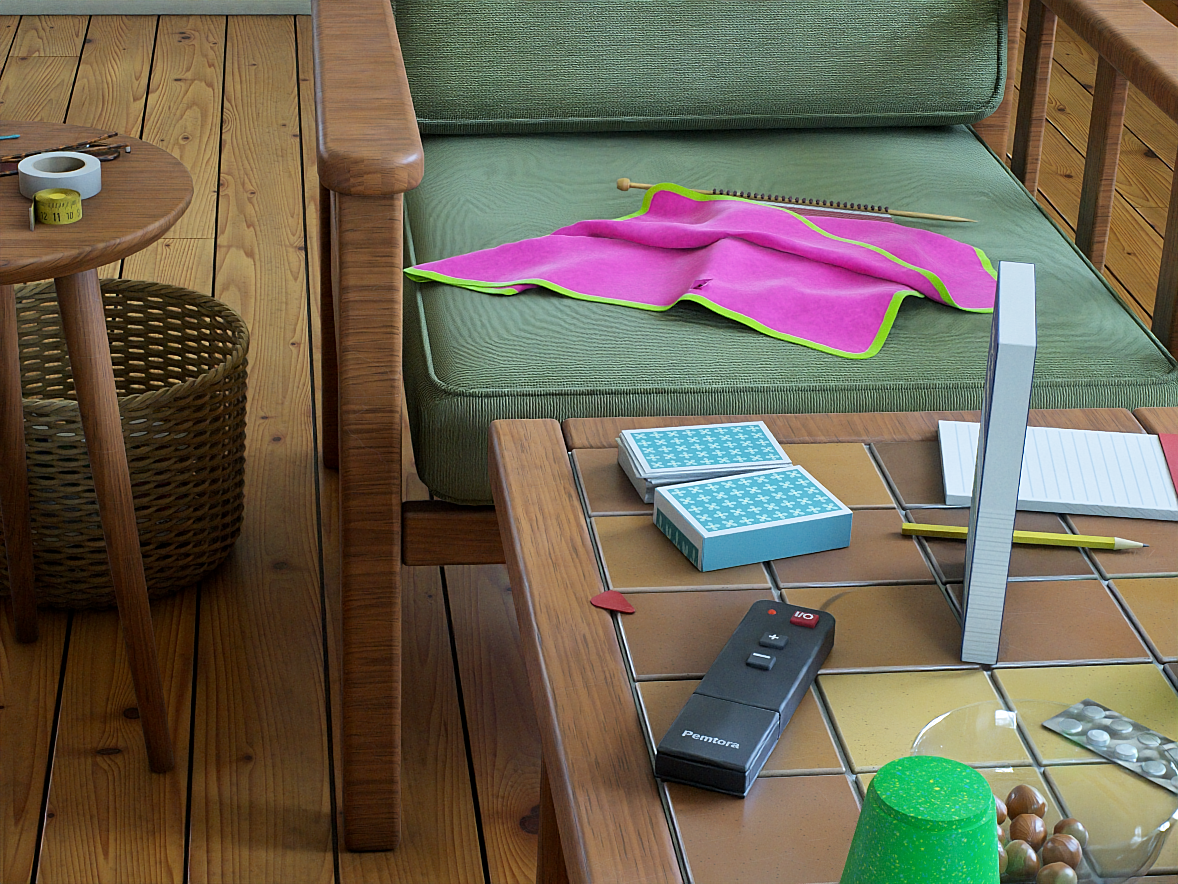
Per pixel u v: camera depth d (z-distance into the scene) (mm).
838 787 1115
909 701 1188
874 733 1159
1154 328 1900
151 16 3969
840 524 1327
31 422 2040
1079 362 1738
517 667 2085
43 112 3475
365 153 1561
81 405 1791
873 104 2155
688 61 2121
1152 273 3032
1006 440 1168
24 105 3502
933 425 1490
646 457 1388
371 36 1816
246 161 3304
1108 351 1753
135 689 1886
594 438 1455
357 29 1832
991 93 2172
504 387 1675
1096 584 1307
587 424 1473
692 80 2125
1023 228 1987
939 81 2154
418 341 1758
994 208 2022
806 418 1493
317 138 1607
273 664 2074
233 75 3676
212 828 1846
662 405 1682
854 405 1700
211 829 1845
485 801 1894
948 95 2160
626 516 1362
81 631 2114
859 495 1397
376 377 1654
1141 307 2931
